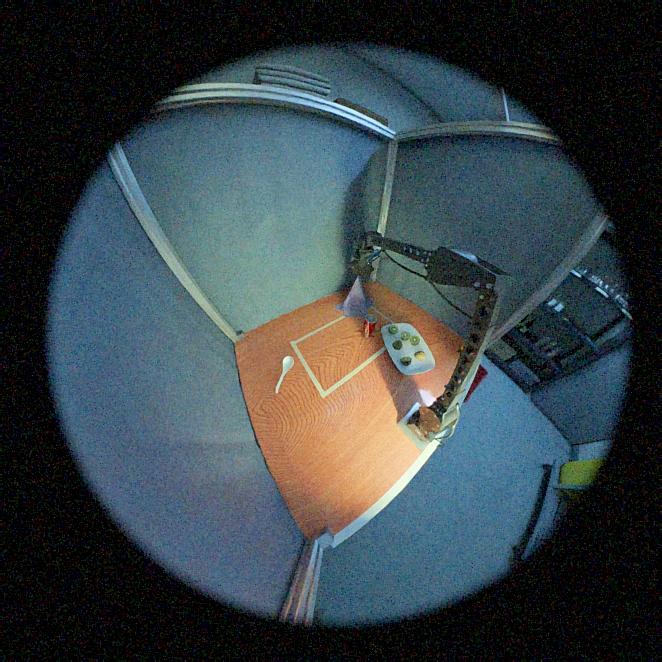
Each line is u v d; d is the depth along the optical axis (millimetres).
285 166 332
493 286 129
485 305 161
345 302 839
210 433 227
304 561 126
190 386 243
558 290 637
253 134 208
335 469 339
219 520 104
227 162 233
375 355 626
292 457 358
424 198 497
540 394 840
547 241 207
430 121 594
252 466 278
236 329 675
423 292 798
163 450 110
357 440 398
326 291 925
